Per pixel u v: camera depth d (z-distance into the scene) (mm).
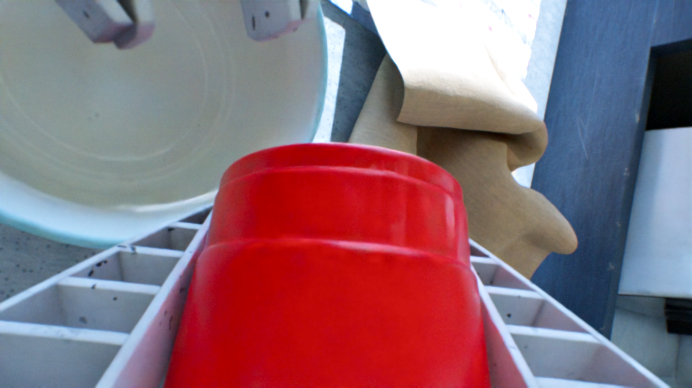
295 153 82
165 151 200
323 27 177
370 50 293
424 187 82
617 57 401
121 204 164
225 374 68
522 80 410
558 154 423
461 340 75
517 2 395
